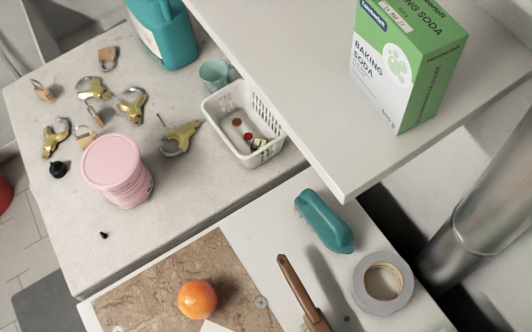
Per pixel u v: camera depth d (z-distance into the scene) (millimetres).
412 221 1019
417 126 436
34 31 1451
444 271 757
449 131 444
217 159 1023
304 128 443
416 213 979
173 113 1095
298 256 900
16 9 1662
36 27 1536
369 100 451
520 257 693
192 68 1161
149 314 859
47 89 1107
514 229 539
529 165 434
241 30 515
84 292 901
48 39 1669
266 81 475
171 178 1007
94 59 1207
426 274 829
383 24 359
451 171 767
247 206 961
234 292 872
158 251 948
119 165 884
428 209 917
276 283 876
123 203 944
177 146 1047
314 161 430
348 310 840
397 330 813
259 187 986
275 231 930
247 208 959
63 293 1851
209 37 1212
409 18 346
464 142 690
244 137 1038
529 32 465
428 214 929
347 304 845
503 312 827
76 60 1211
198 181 999
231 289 875
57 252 935
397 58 363
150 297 876
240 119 1065
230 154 1027
